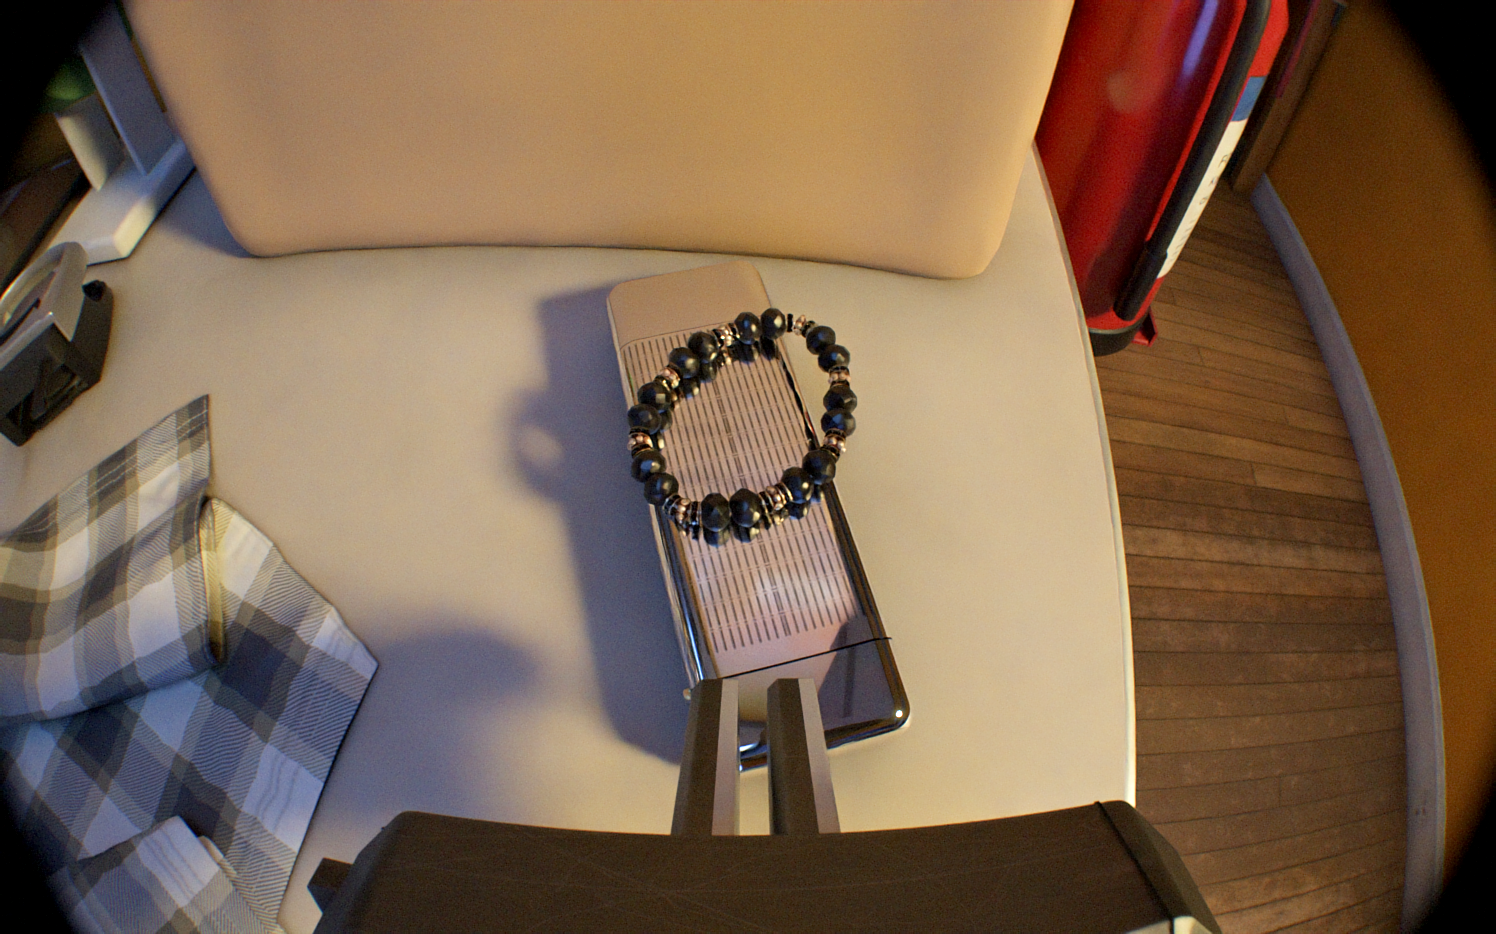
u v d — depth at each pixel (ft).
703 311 0.728
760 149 0.719
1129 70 1.130
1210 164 1.239
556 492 0.722
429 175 0.767
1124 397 4.323
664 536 0.617
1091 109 1.275
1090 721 0.612
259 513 0.704
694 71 0.634
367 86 0.638
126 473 0.719
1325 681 3.359
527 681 0.630
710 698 0.433
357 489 0.720
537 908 0.213
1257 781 3.109
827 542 0.610
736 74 0.635
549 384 0.785
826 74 0.627
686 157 0.735
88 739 0.538
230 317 0.853
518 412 0.767
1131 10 1.025
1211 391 4.382
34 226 0.991
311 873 0.524
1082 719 0.613
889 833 0.251
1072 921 0.197
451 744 0.598
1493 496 2.585
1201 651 3.503
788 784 0.341
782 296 0.848
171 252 0.944
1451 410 3.041
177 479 0.713
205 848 0.507
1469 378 2.829
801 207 0.783
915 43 0.579
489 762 0.592
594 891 0.223
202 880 0.483
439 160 0.746
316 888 0.246
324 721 0.592
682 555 0.604
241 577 0.659
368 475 0.729
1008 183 0.713
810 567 0.599
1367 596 3.617
